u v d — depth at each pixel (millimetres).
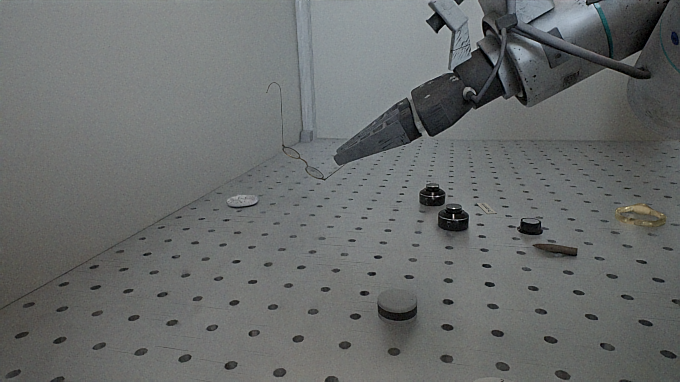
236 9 1057
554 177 992
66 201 611
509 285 539
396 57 1446
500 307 494
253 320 485
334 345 438
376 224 751
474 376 390
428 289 536
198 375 404
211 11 950
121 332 474
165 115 811
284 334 459
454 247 650
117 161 700
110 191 688
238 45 1073
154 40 775
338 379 392
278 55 1319
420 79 1448
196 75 904
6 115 526
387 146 421
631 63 1289
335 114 1556
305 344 441
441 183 977
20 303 541
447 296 519
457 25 396
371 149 432
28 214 558
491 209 798
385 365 407
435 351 424
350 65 1492
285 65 1377
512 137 1430
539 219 748
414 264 602
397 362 411
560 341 433
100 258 658
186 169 882
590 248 632
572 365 400
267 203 883
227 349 438
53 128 587
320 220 779
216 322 484
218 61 985
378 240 685
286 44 1378
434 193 825
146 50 756
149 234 744
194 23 890
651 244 639
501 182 968
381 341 442
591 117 1356
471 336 445
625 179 957
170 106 825
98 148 662
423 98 407
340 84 1520
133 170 736
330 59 1503
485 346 429
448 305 501
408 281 557
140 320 494
